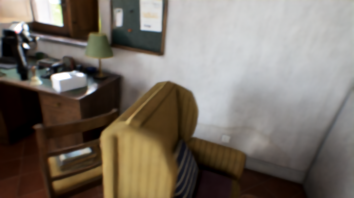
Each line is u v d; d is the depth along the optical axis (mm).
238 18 1767
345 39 1627
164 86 1357
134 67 2220
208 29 1865
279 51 1780
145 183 998
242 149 2246
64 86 1783
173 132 1395
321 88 1803
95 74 2231
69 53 2380
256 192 2028
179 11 1874
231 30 1817
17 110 2222
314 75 1778
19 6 2323
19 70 1870
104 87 2057
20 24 1815
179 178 1231
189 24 1893
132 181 1018
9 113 2146
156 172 950
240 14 1752
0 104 2036
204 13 1824
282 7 1654
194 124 1531
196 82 2090
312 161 2082
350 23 1585
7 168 1959
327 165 1829
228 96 2056
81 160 1451
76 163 1435
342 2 1551
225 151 1577
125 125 934
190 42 1952
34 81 1826
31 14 2461
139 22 2002
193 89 2129
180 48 2000
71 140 1948
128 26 2049
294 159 2126
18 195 1729
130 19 2016
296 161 2129
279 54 1789
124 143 935
